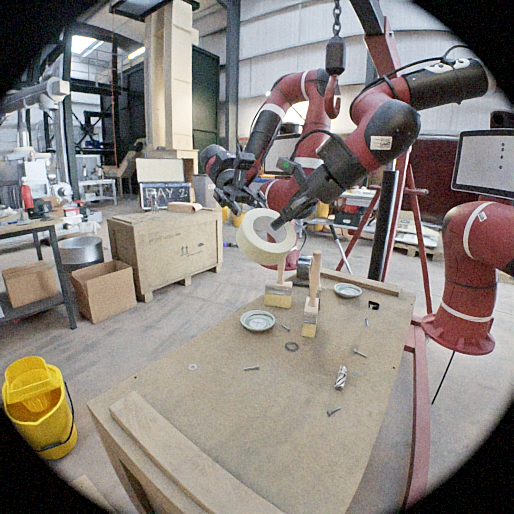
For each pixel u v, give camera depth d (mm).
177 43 6173
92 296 1730
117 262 2077
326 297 895
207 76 7726
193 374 539
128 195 10018
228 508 284
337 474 345
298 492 321
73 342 1566
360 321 753
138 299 2161
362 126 447
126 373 1359
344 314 790
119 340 1628
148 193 5991
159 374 533
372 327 724
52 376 981
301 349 629
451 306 640
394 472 874
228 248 3630
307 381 530
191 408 457
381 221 1290
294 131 1001
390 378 534
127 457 368
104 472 838
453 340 635
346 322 748
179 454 353
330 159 485
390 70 826
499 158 519
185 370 549
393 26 5463
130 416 408
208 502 290
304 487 328
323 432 416
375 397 486
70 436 857
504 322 1874
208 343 641
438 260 3308
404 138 416
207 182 6590
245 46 7975
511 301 2223
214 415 445
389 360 590
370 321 754
